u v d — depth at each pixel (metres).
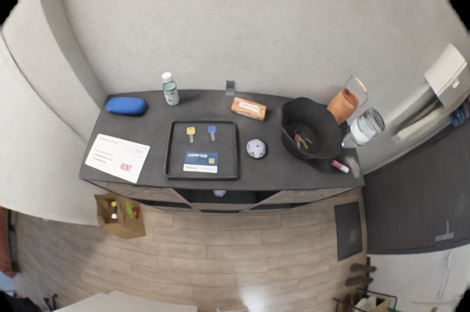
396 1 0.114
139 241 1.127
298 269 1.169
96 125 0.433
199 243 1.195
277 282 1.114
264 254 1.208
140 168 0.397
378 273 0.968
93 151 0.395
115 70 0.407
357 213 1.409
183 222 1.245
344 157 0.486
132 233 1.011
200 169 0.412
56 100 0.355
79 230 1.035
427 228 0.571
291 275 1.144
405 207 0.880
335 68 0.419
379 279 0.918
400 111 0.493
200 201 0.692
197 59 0.424
